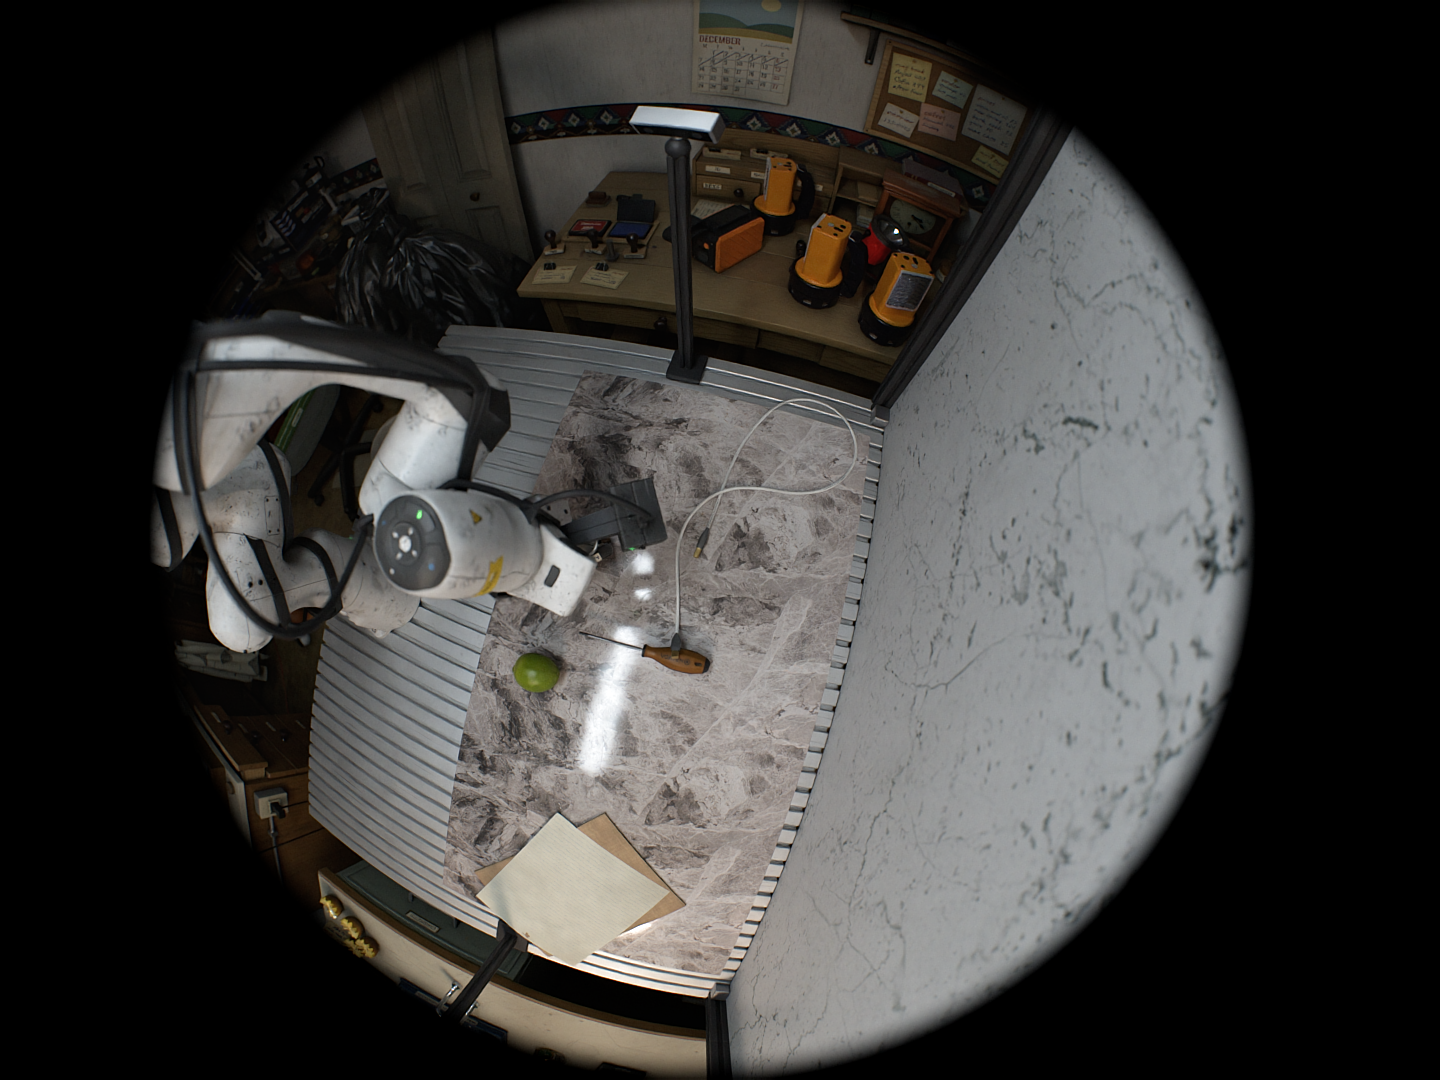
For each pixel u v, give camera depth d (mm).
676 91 745
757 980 365
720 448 682
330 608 199
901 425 608
